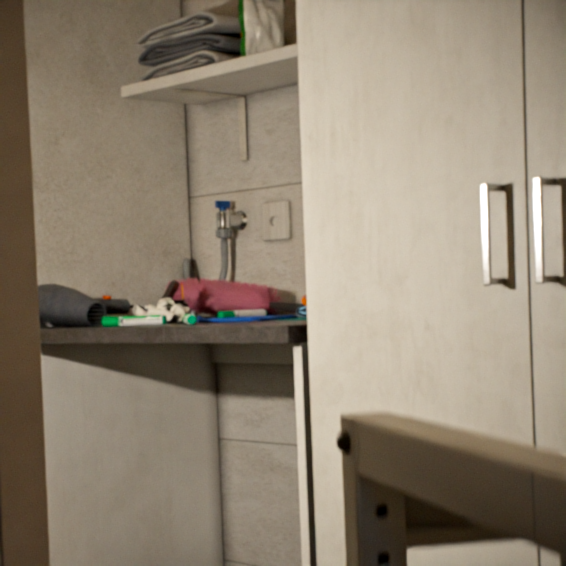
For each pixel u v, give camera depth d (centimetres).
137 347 296.5
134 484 296.0
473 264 179.9
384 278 192.1
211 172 310.3
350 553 59.3
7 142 57.1
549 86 169.4
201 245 314.5
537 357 172.9
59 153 290.8
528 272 173.4
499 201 176.1
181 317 255.6
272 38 269.4
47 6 288.7
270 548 302.2
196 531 308.6
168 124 311.9
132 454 295.6
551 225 170.2
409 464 51.0
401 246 189.3
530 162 172.1
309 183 202.6
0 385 56.9
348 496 59.2
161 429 301.3
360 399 197.1
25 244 57.7
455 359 183.1
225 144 306.0
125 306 272.5
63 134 291.5
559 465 40.7
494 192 176.6
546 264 171.1
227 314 267.8
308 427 208.3
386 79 189.8
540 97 170.5
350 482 58.8
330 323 200.9
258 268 299.8
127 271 303.7
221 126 306.7
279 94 291.5
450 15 180.6
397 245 189.9
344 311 198.6
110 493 291.5
